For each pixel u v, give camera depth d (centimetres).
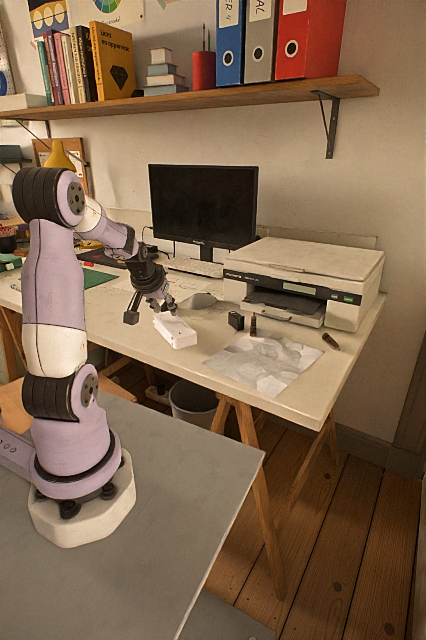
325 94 95.0
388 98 99.6
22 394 41.3
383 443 139.3
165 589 42.4
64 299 39.4
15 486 55.5
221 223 126.8
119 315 101.5
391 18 93.1
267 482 136.5
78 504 47.5
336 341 87.4
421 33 91.0
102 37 122.9
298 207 124.7
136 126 149.8
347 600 100.7
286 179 123.5
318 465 143.8
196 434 65.5
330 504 128.0
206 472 57.8
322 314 96.4
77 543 46.9
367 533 118.3
